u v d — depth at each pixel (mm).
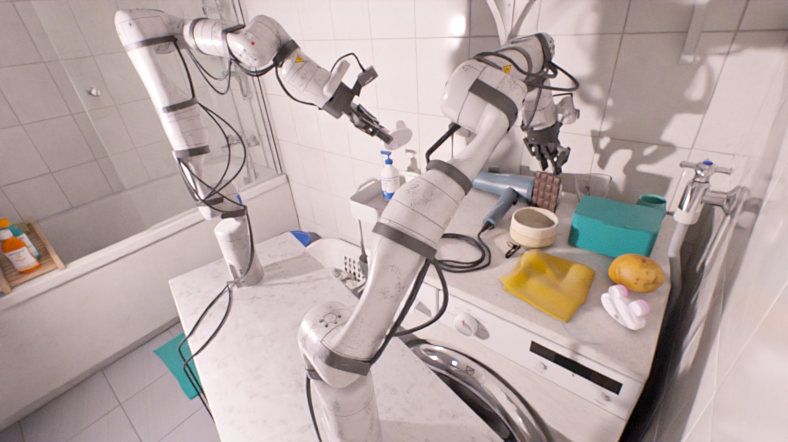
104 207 2023
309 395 686
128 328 1698
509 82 485
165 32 809
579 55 921
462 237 899
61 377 1544
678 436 425
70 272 1454
